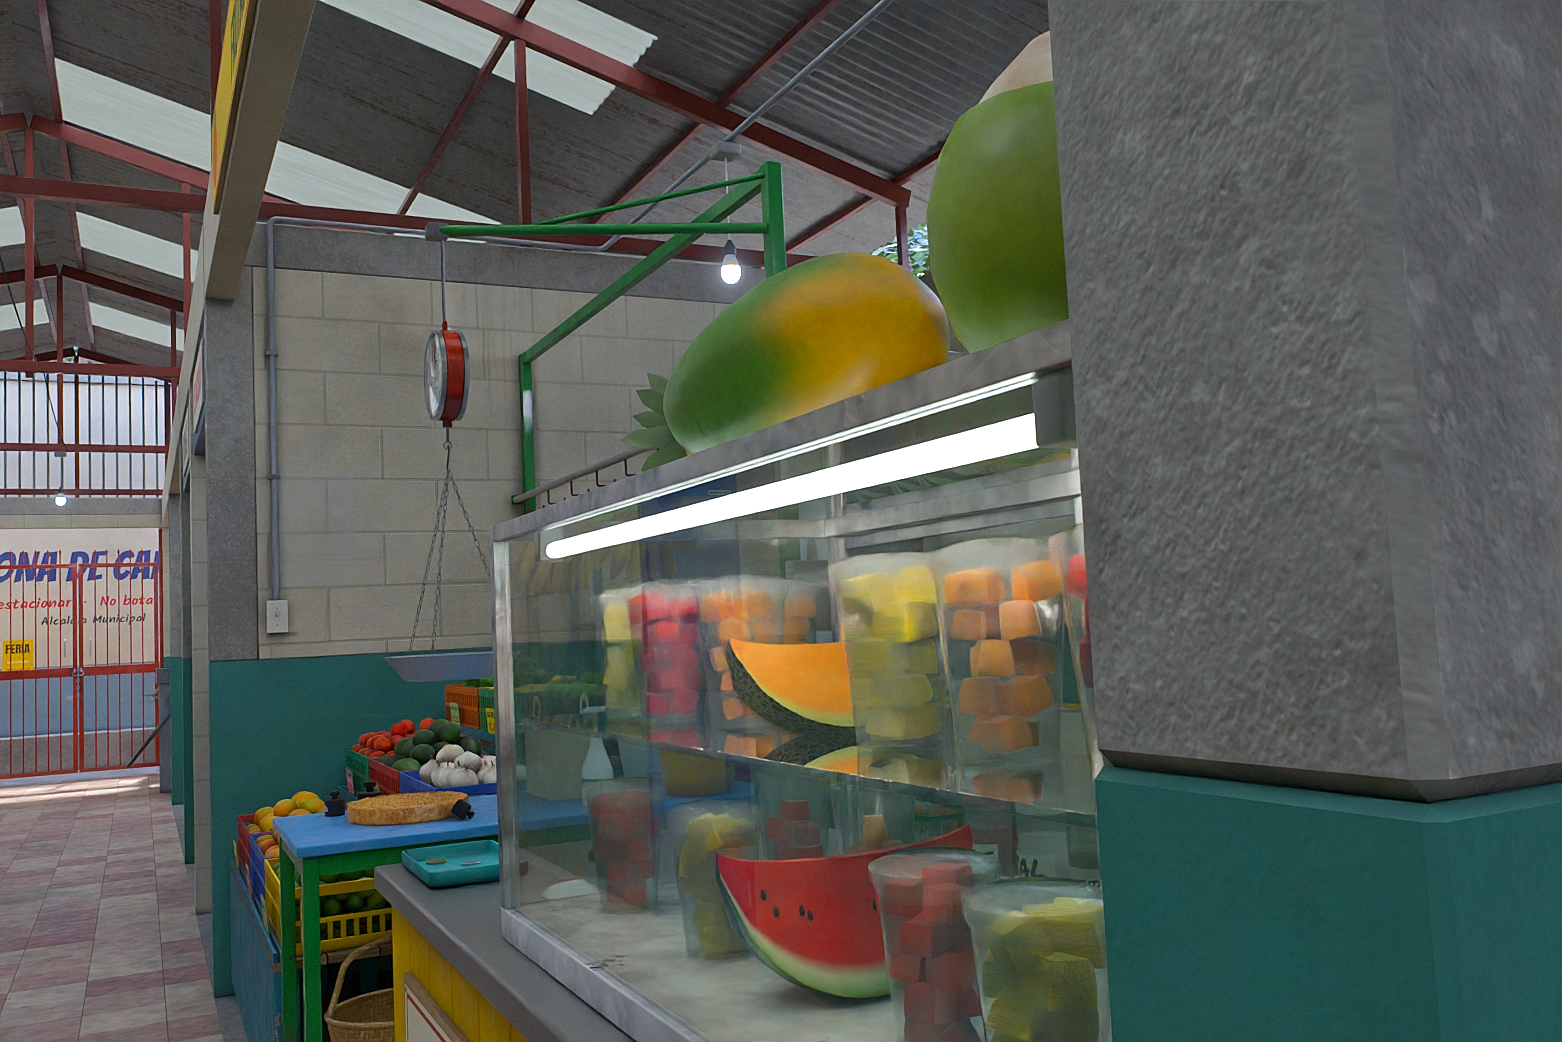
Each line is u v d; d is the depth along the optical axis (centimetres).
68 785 1175.3
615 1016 93.0
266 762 447.2
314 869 248.2
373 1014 284.0
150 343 1200.5
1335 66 26.0
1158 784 30.8
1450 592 25.0
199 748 578.6
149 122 703.9
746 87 537.5
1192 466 29.6
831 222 649.2
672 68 541.7
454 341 285.7
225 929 436.6
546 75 569.1
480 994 121.6
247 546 450.9
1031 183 55.1
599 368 517.2
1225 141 28.7
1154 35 30.6
